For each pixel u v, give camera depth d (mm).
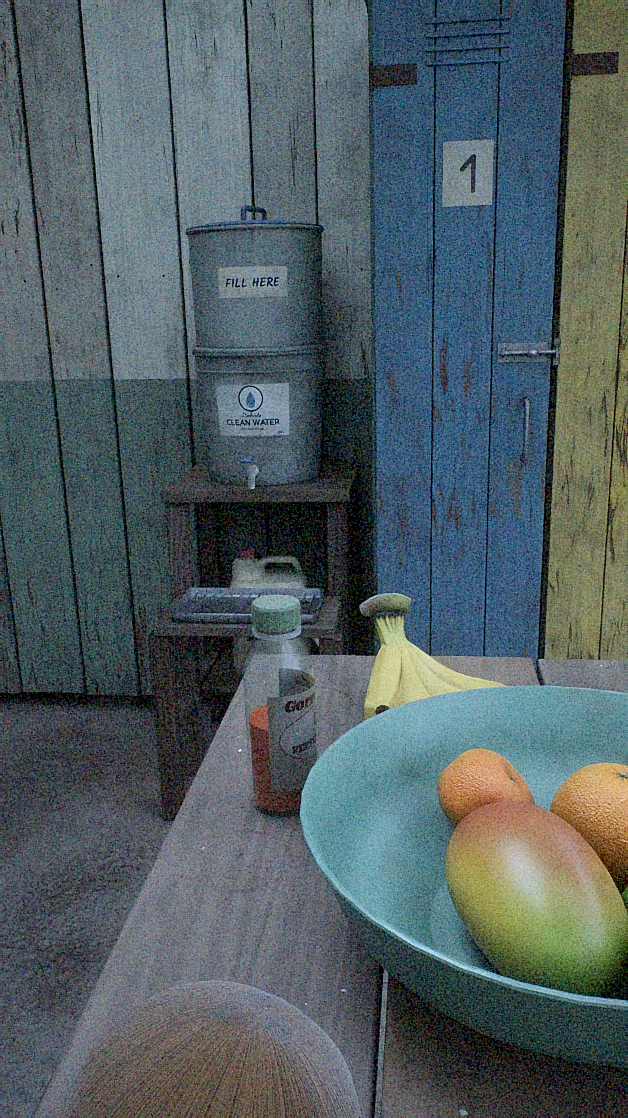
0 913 1705
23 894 1758
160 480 2328
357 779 573
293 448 1977
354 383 2204
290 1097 288
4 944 1622
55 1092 424
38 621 2478
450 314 1731
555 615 1873
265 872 582
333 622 1845
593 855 481
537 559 1845
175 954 511
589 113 1609
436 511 1840
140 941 523
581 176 1639
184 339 2225
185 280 2181
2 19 2065
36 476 2362
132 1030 312
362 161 2063
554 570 1847
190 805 662
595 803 526
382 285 1730
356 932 449
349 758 570
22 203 2173
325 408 2228
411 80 1625
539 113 1618
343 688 853
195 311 1960
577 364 1730
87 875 1811
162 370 2247
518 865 466
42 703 2600
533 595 1866
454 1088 420
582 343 1719
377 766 590
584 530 1817
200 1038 299
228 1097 284
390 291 1731
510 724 635
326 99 2036
